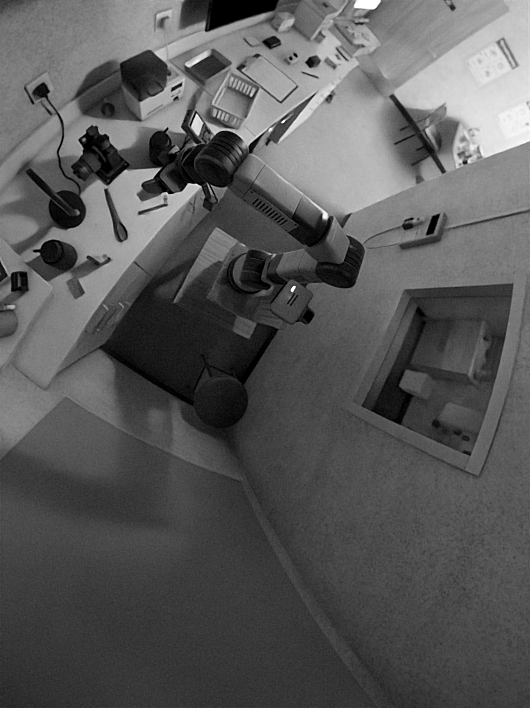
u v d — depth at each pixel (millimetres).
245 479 1007
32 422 424
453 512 411
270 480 915
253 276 749
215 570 393
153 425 950
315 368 1241
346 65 1407
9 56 256
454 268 937
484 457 443
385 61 2564
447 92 2593
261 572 457
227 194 1844
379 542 471
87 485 397
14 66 288
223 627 244
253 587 390
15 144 459
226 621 261
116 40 518
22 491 244
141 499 488
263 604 345
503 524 315
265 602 353
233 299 901
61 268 599
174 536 434
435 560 352
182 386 1599
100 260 708
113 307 960
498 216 872
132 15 478
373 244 1629
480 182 1111
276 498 821
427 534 412
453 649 175
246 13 797
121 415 831
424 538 409
